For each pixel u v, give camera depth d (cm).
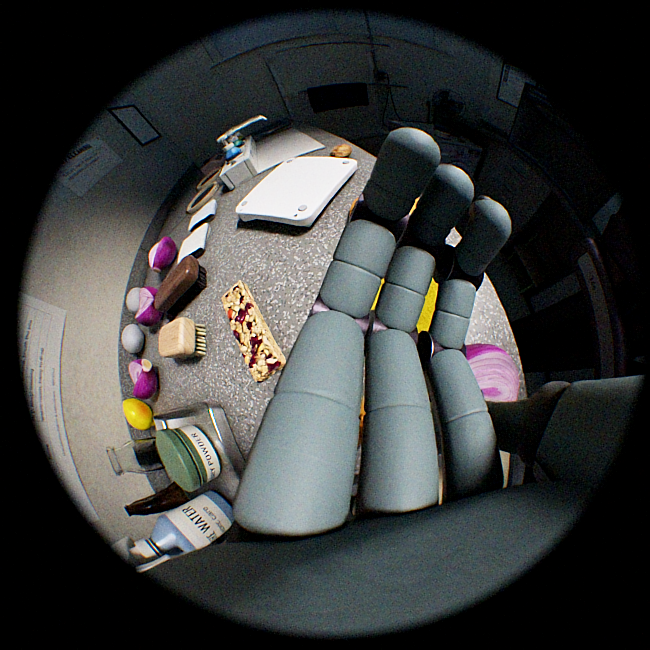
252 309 15.4
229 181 23.5
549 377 57.7
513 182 40.1
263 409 14.5
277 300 16.7
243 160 20.7
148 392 14.8
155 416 14.8
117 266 18.0
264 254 18.5
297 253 17.5
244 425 14.4
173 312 19.2
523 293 84.0
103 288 13.4
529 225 52.9
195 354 16.6
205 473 10.4
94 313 10.4
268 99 31.5
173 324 13.9
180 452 9.2
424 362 5.0
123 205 14.3
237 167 21.3
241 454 13.7
